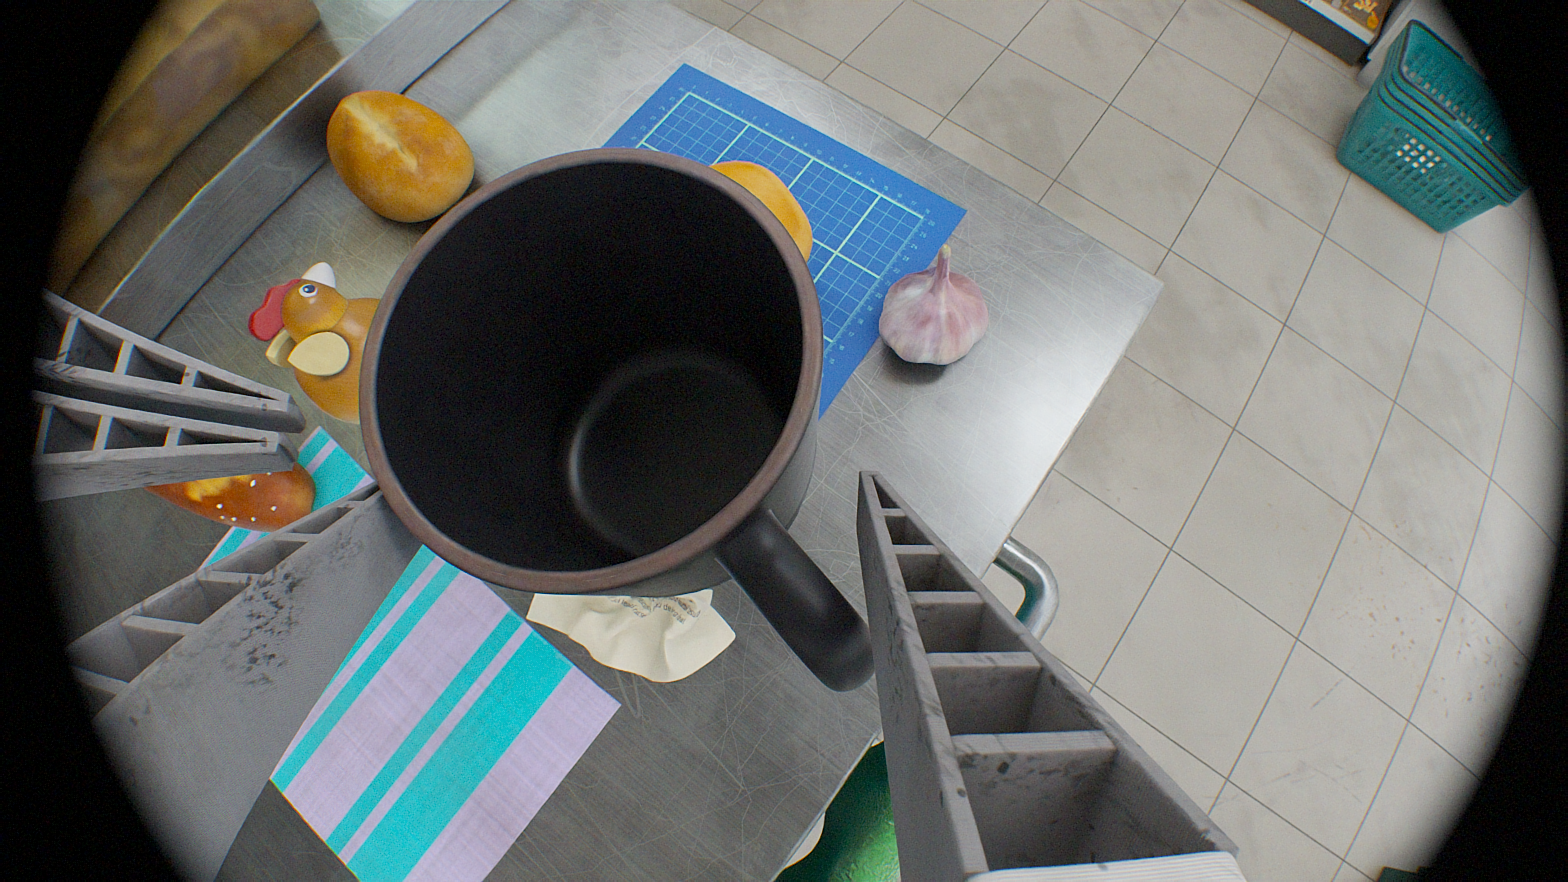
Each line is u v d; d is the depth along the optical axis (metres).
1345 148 1.475
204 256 0.387
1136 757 0.061
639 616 0.318
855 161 0.415
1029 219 0.404
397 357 0.126
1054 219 0.404
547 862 0.296
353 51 0.396
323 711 0.315
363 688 0.319
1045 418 0.363
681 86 0.437
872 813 0.393
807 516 0.347
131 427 0.110
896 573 0.095
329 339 0.295
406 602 0.332
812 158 0.416
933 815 0.061
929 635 0.090
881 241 0.396
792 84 0.439
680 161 0.130
